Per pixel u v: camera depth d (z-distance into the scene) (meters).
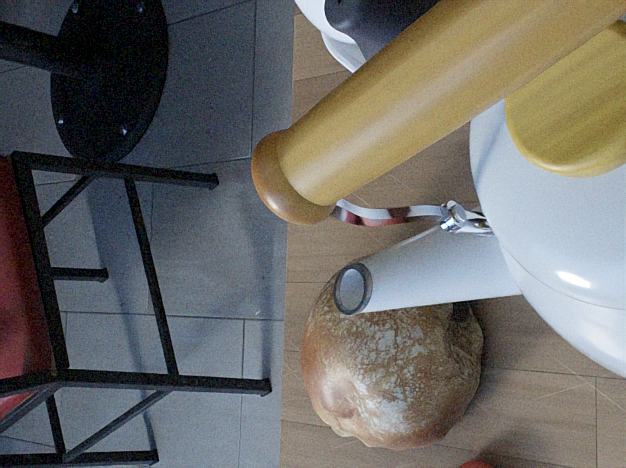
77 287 2.068
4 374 1.334
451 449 0.458
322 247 0.531
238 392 1.575
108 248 1.997
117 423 1.571
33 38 1.882
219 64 1.784
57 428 1.705
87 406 2.001
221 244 1.739
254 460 1.630
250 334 1.664
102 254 2.011
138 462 1.790
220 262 1.737
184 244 1.817
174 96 1.876
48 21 2.237
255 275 1.667
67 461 1.674
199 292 1.773
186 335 1.790
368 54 0.436
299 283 0.541
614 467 0.401
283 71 1.658
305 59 0.552
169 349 1.497
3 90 2.365
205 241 1.773
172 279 1.835
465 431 0.454
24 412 1.406
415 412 0.422
